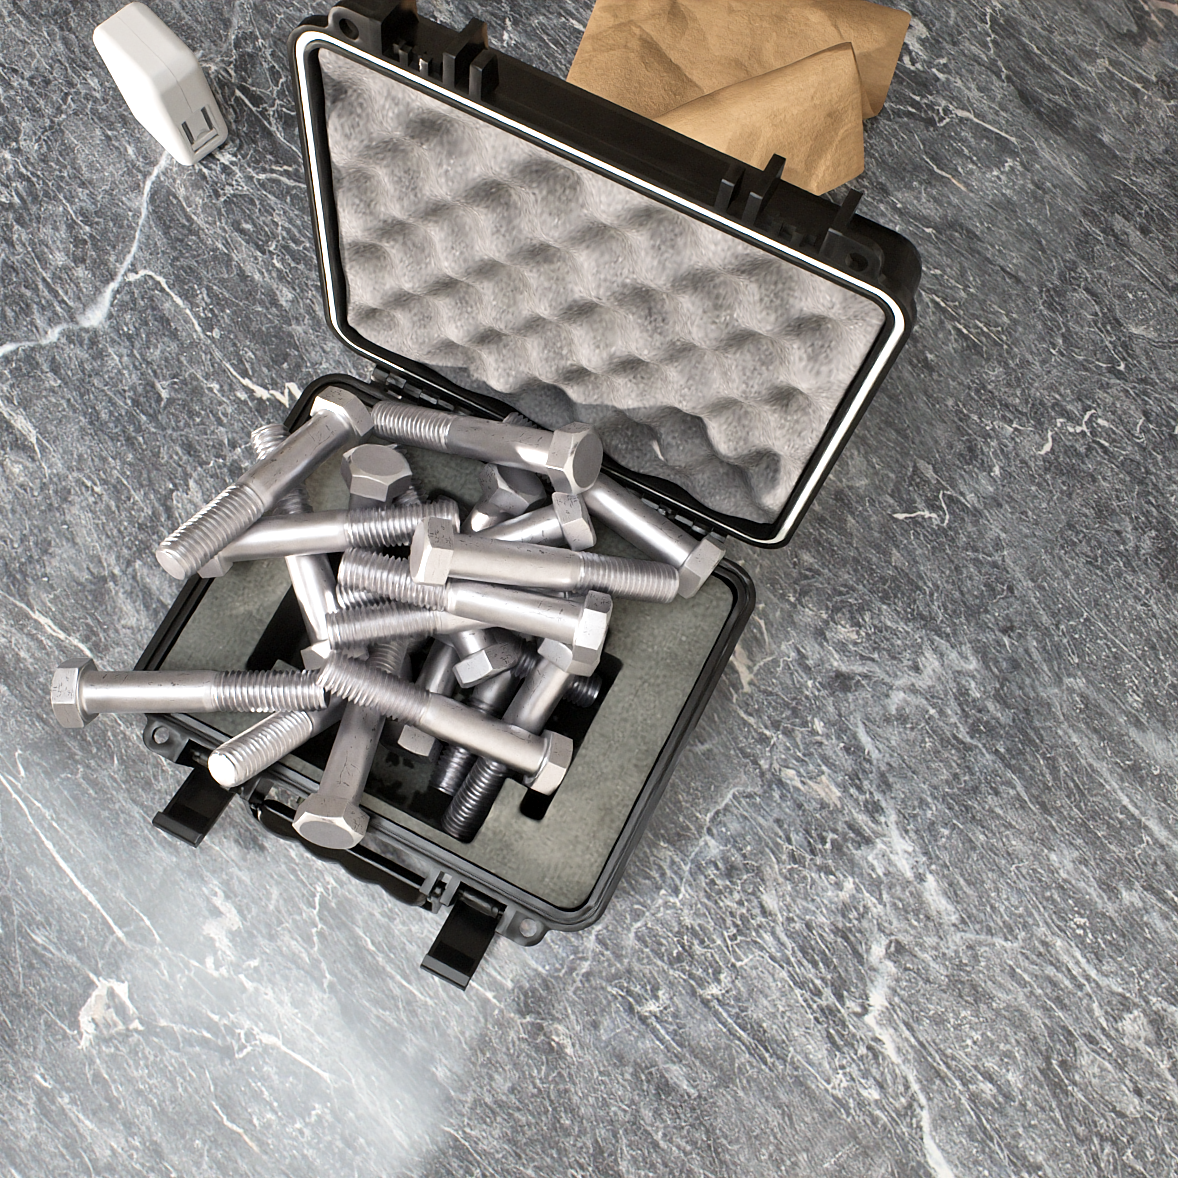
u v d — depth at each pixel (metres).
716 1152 0.545
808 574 0.608
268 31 0.673
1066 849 0.579
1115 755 0.590
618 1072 0.552
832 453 0.451
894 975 0.564
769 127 0.595
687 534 0.517
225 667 0.522
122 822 0.573
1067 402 0.632
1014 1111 0.551
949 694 0.595
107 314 0.633
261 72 0.667
